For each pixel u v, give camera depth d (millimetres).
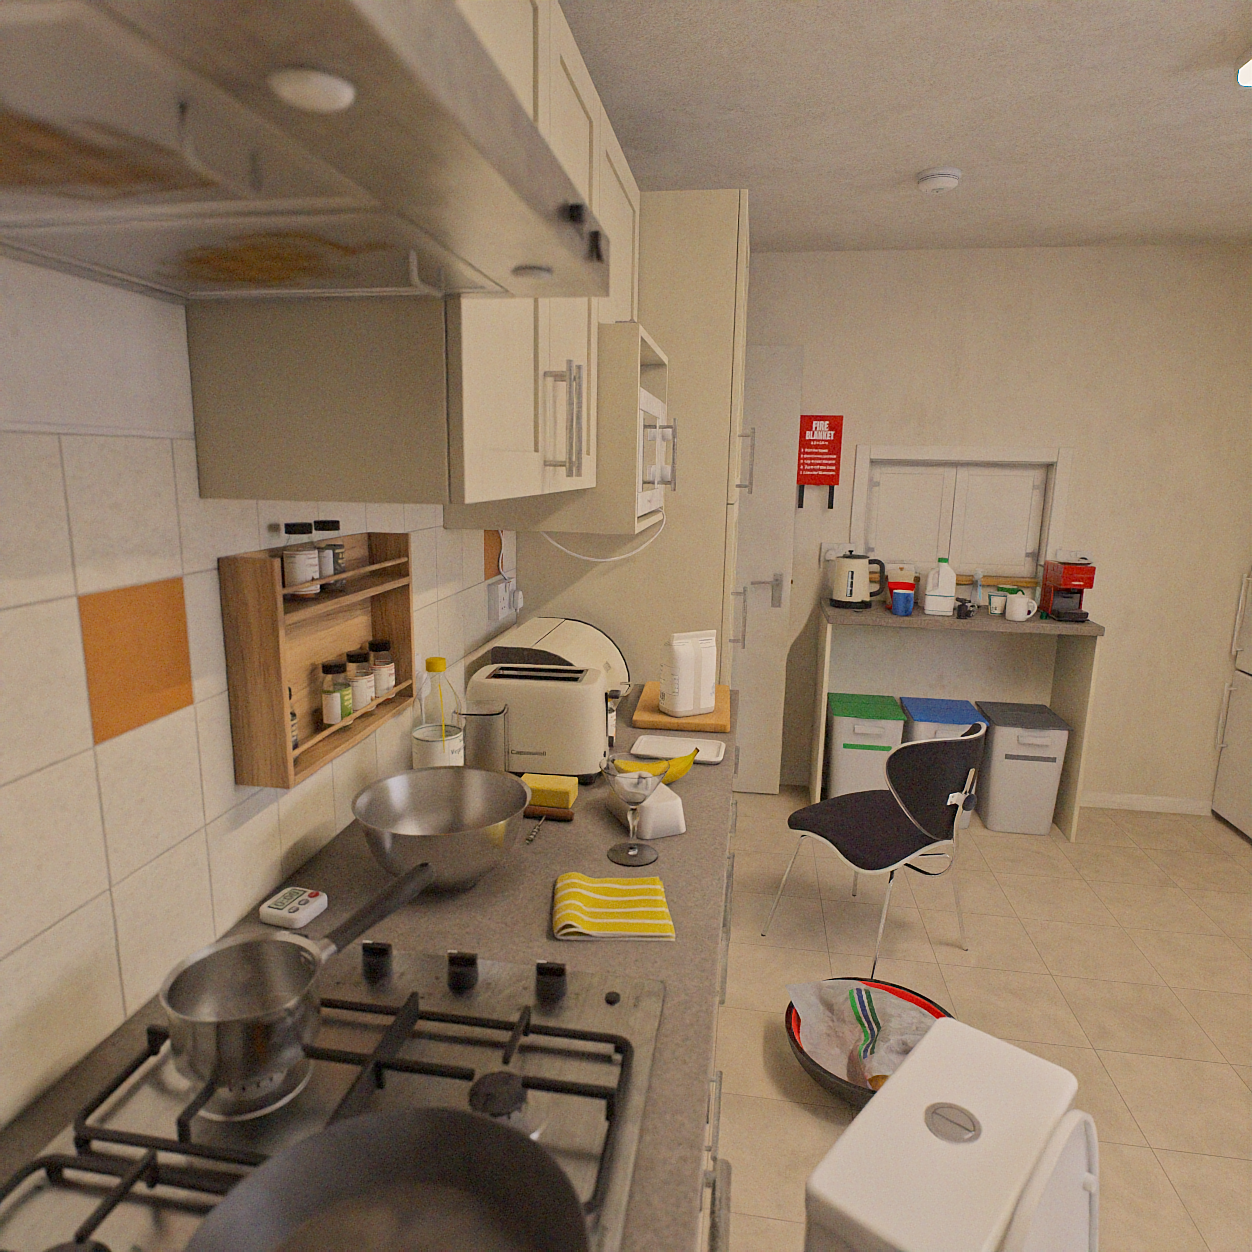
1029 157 2414
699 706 1903
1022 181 2617
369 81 361
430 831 1268
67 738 783
